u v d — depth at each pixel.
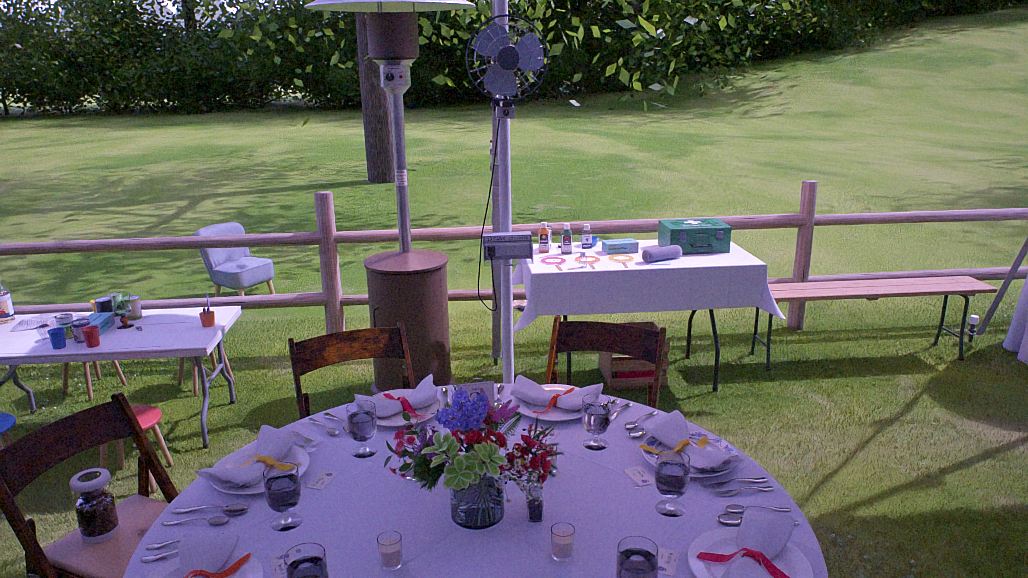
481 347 4.876
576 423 2.223
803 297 4.341
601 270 3.864
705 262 3.977
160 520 1.785
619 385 4.223
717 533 1.672
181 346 3.479
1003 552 2.820
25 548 2.065
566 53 27.355
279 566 1.615
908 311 5.402
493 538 1.700
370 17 3.627
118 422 2.395
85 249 4.537
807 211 4.865
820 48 30.808
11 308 3.826
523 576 1.575
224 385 4.368
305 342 2.889
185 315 3.897
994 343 4.816
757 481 1.900
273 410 4.048
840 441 3.638
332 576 1.583
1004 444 3.588
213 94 27.286
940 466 3.386
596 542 1.681
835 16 28.086
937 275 5.087
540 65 2.863
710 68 30.824
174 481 3.379
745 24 30.915
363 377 4.448
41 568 2.060
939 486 3.220
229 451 3.632
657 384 2.865
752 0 28.488
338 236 4.652
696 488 1.883
